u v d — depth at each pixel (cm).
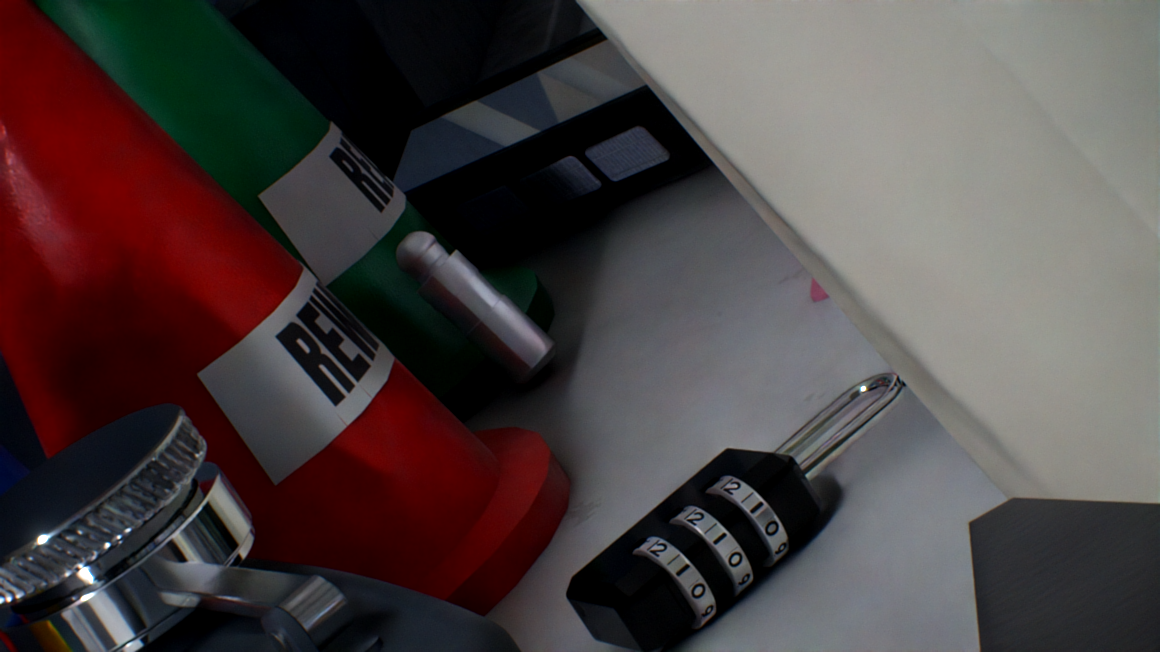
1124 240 29.0
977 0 27.7
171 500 22.0
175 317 48.1
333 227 58.7
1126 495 31.2
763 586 43.2
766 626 41.9
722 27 29.1
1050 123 28.3
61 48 48.5
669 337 55.8
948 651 38.1
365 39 73.3
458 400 58.2
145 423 22.9
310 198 58.6
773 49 29.0
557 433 54.5
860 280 30.9
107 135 48.2
